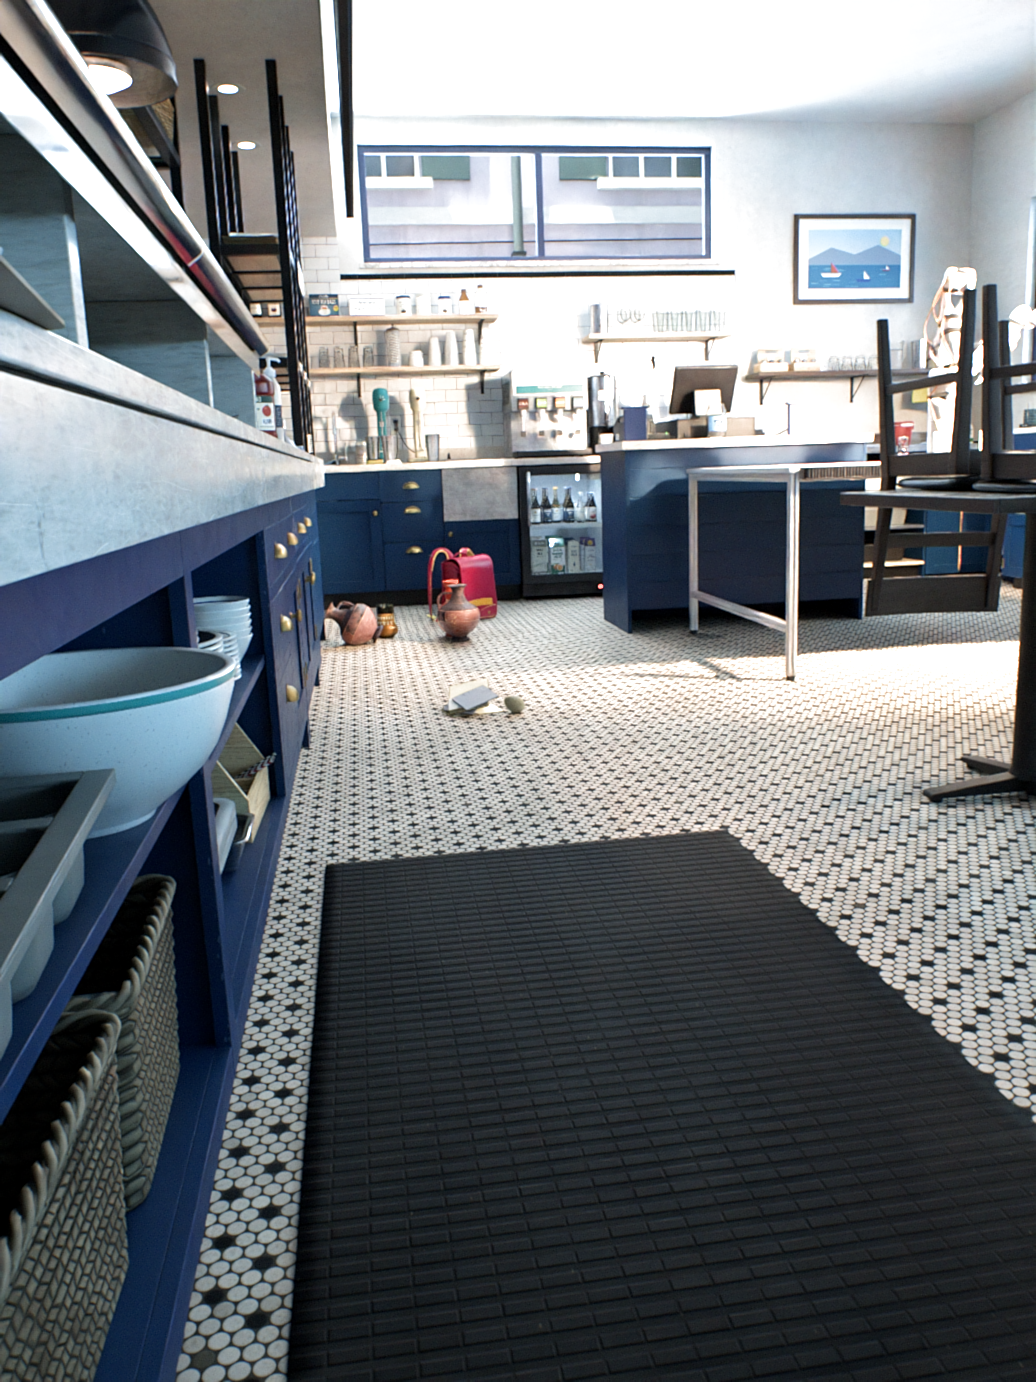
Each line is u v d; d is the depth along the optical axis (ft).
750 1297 3.520
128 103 6.514
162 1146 3.726
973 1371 3.194
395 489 21.808
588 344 23.994
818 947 6.042
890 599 9.874
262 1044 5.264
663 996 5.554
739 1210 3.936
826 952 5.976
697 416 17.906
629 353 24.168
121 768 3.159
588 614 20.194
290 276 13.444
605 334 23.214
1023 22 18.609
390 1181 4.175
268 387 9.025
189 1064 4.249
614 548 18.264
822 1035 5.116
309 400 17.387
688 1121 4.486
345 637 17.351
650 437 17.485
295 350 13.624
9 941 1.883
